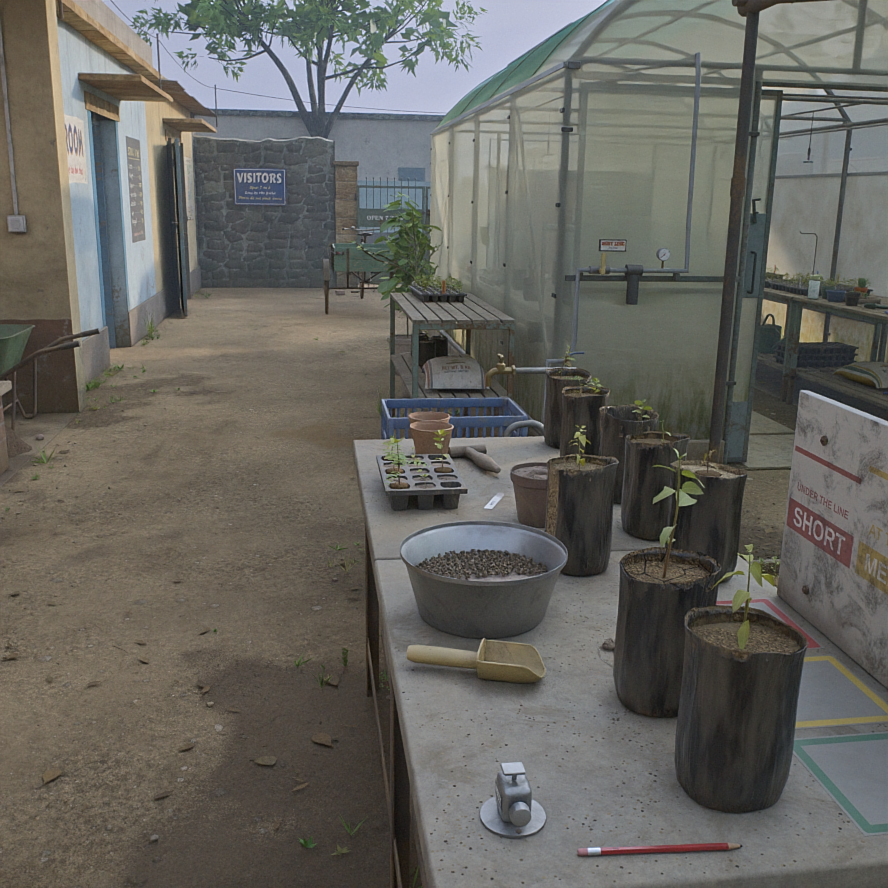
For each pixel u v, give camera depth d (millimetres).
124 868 2035
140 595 3434
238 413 6322
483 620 1425
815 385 7624
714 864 959
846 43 4680
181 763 2423
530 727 1206
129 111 9103
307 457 5290
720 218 4815
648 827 1015
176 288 11953
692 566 1270
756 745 1012
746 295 5031
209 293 13538
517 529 1631
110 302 8756
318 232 14777
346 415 6319
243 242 14665
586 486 1643
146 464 5104
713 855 973
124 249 8728
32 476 4842
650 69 4577
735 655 983
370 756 2466
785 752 1033
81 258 7087
